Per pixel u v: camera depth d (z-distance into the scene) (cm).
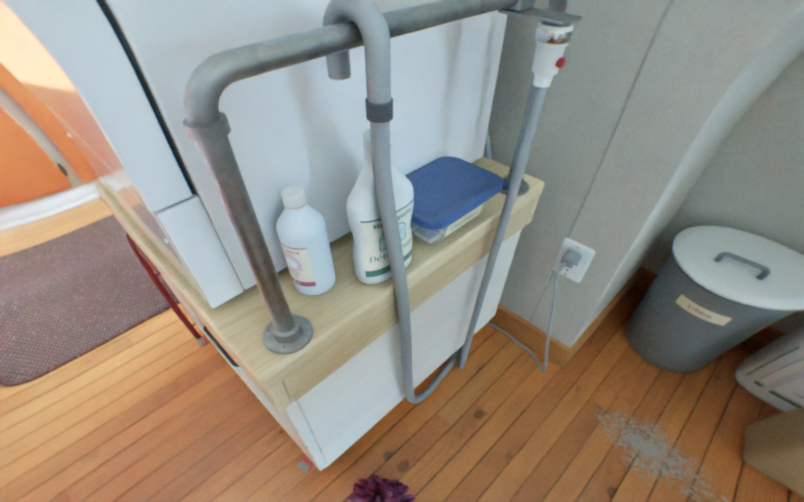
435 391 108.7
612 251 82.6
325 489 91.1
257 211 49.5
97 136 38.0
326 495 90.2
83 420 103.3
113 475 93.9
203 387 109.9
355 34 33.1
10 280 139.0
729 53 53.7
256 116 42.6
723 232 98.9
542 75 48.7
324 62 44.7
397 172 47.3
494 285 95.7
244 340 51.1
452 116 66.9
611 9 59.6
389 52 33.3
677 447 97.3
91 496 91.4
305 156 50.0
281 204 51.6
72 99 35.7
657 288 104.1
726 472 94.1
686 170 73.8
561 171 80.8
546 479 92.2
